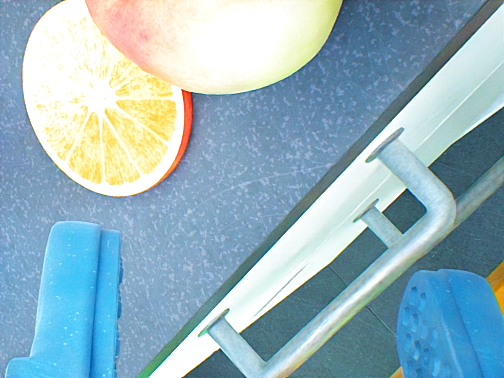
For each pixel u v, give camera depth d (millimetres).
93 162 412
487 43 403
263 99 362
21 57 427
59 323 149
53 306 153
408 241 425
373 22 329
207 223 394
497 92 631
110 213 423
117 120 398
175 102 378
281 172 367
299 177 363
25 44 423
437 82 390
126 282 429
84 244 164
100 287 157
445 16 314
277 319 1548
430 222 417
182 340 455
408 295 174
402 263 431
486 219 1302
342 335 1486
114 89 394
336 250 733
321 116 350
